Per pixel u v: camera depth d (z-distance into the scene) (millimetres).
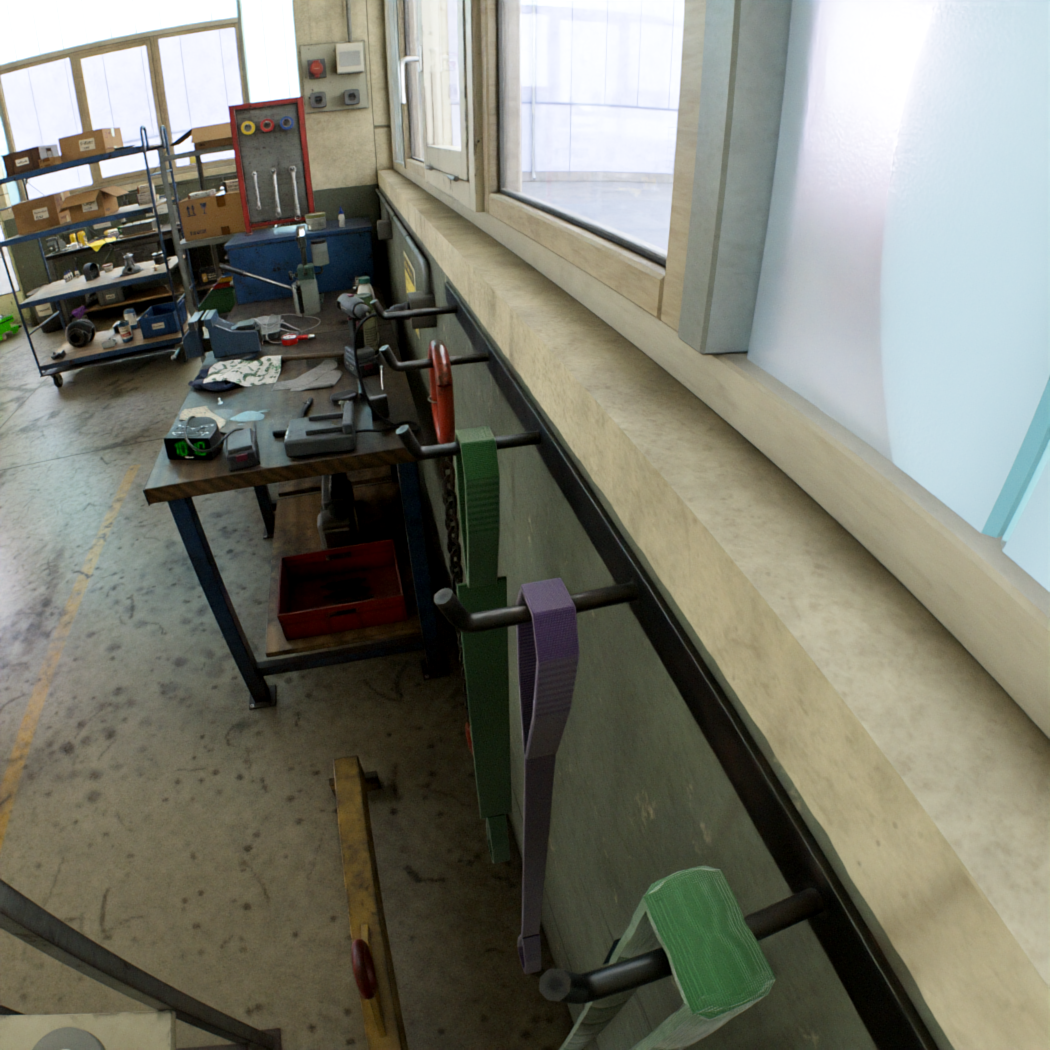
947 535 256
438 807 1600
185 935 1241
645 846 509
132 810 1514
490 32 802
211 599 1586
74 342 4167
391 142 2700
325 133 2587
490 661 802
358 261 2647
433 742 1778
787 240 353
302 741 1763
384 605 1883
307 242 2529
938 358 262
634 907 566
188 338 1892
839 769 239
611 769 578
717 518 340
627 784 535
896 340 286
